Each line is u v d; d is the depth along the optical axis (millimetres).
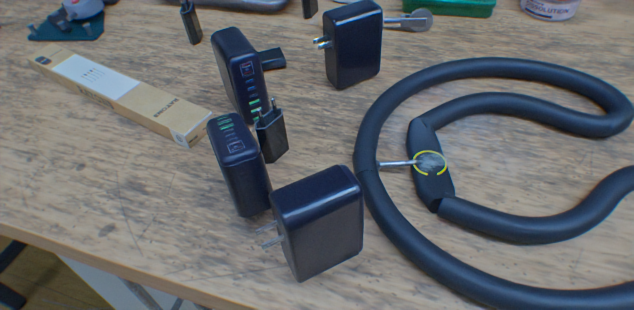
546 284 302
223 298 316
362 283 314
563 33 525
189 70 529
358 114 447
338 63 445
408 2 569
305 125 441
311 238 273
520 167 380
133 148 436
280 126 387
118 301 731
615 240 322
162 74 527
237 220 362
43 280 1294
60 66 519
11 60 583
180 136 419
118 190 397
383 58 516
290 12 614
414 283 311
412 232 317
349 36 428
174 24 615
